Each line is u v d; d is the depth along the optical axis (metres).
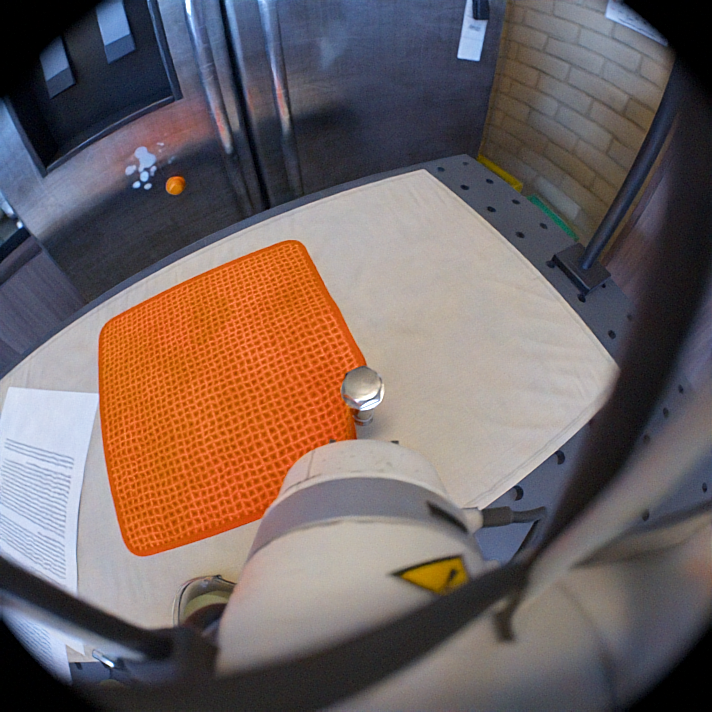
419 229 0.354
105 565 0.190
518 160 1.414
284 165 0.491
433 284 0.316
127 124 0.291
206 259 0.342
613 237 1.141
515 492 0.235
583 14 0.549
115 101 0.302
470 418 0.253
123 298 0.323
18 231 0.332
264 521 0.092
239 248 0.347
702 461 0.213
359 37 0.338
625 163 0.885
